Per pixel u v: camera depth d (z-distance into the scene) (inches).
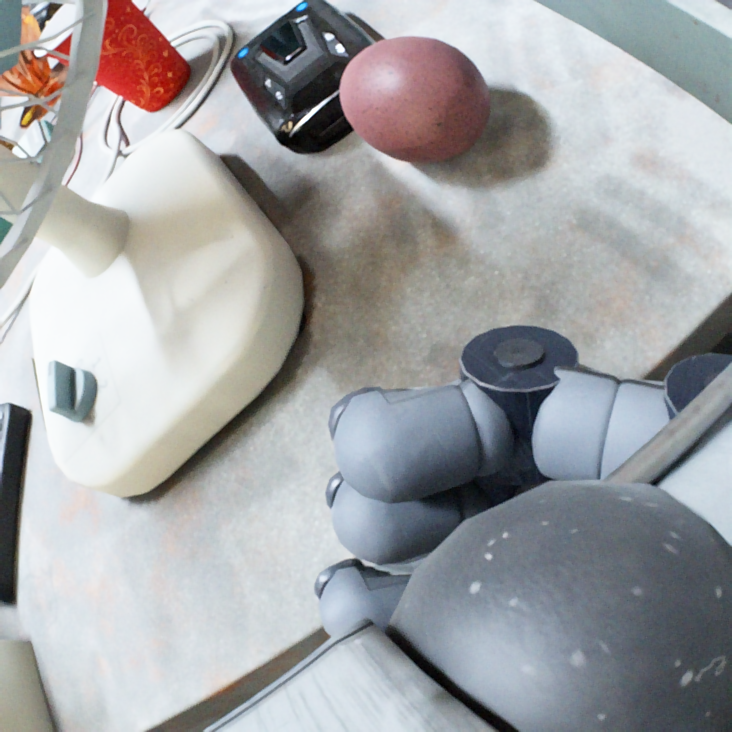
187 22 18.89
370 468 2.78
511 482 3.06
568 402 2.72
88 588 12.35
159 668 10.77
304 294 11.96
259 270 10.74
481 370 2.92
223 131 15.14
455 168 11.27
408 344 10.54
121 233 13.03
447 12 12.89
